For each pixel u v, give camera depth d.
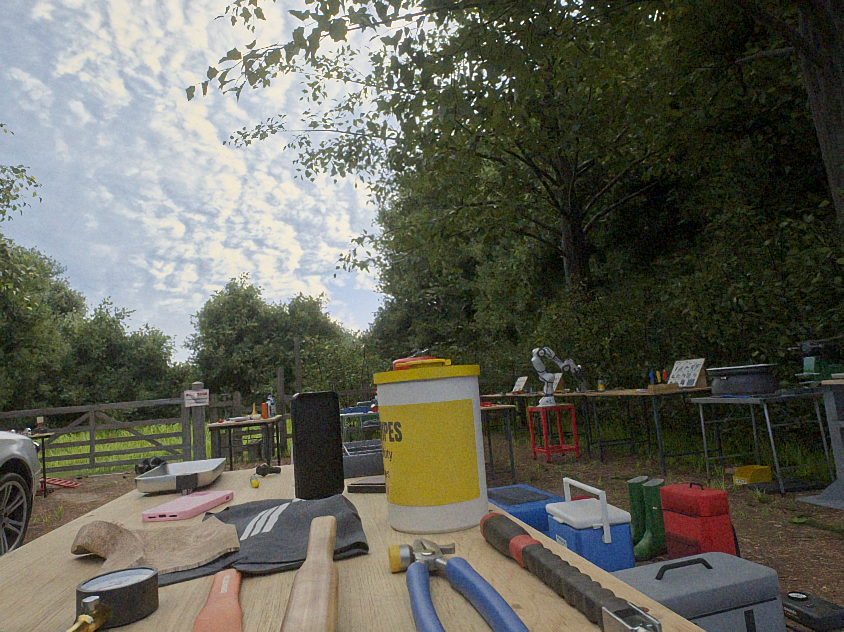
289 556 0.524
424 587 0.371
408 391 0.598
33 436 6.652
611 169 12.414
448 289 23.018
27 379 21.522
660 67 11.460
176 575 0.503
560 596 0.386
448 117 5.051
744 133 7.884
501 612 0.320
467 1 3.802
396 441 0.603
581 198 13.332
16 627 0.415
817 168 6.683
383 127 4.587
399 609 0.387
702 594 1.704
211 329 23.400
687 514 2.454
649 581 1.812
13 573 0.566
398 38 4.037
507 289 19.271
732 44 9.611
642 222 12.929
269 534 0.561
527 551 0.438
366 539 0.553
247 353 23.691
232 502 0.871
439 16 3.888
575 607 0.365
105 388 24.250
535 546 0.443
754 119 7.598
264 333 24.831
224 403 9.536
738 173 7.027
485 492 0.620
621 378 8.699
